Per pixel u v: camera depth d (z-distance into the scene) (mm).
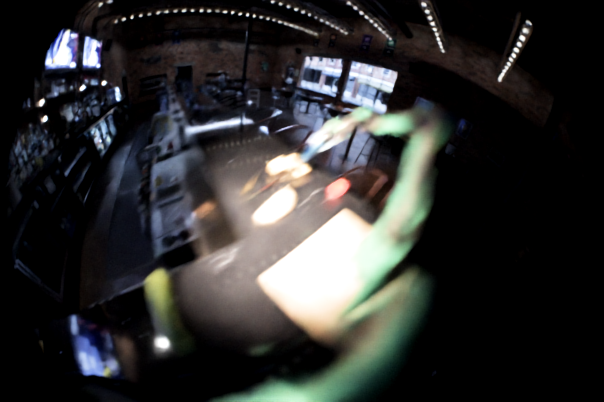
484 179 3913
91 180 1574
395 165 4038
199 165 723
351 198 707
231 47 7721
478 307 1275
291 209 595
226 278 374
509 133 2532
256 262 425
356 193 2659
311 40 7274
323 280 405
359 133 5605
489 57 1859
